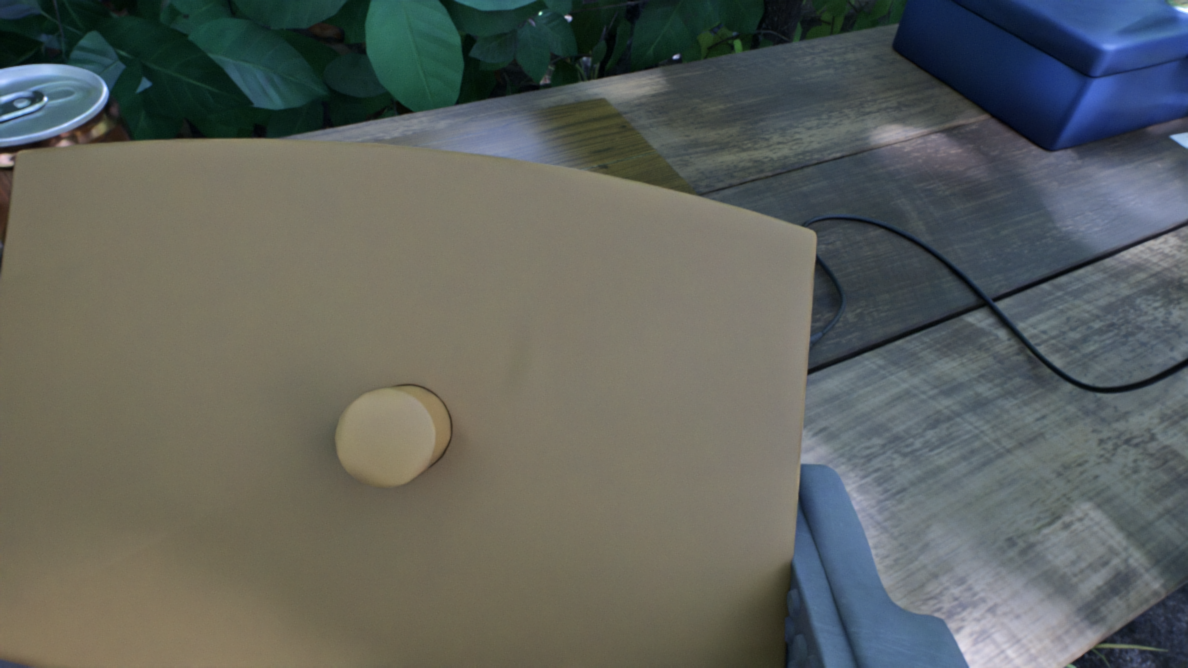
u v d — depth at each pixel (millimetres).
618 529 82
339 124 1120
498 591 81
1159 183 550
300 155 81
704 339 83
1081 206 521
